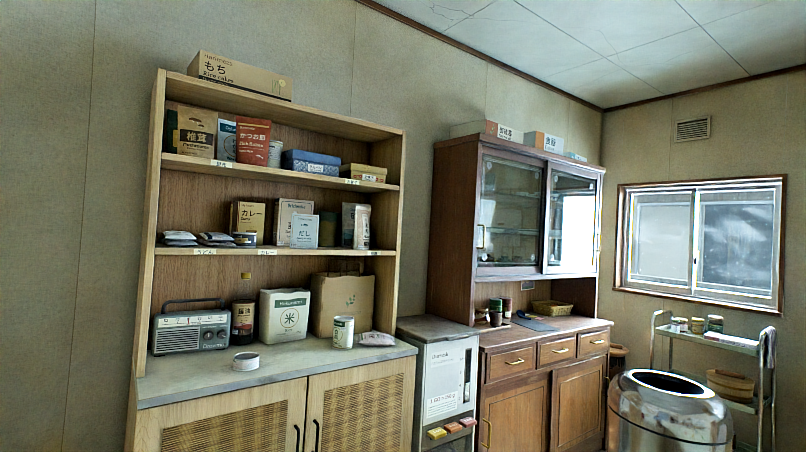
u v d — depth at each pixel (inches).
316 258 66.82
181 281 54.75
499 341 72.74
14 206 45.22
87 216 48.95
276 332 57.67
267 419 46.06
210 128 50.53
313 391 49.60
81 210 48.61
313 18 66.27
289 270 63.99
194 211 55.56
